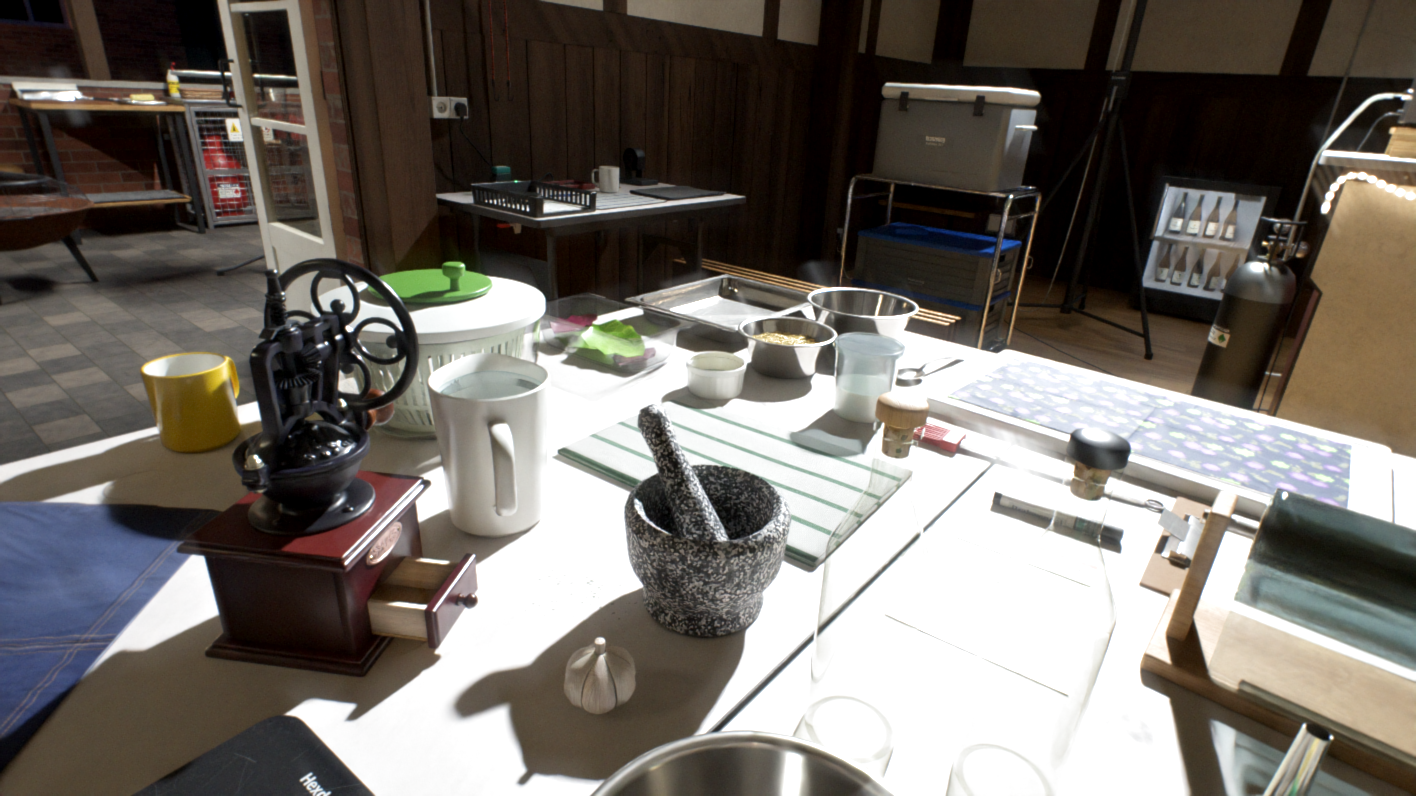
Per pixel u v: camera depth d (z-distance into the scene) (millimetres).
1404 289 2313
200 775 435
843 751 499
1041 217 5406
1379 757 500
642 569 577
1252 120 4498
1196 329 4377
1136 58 4780
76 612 578
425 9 2442
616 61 3146
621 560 686
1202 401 1107
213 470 796
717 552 544
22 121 4766
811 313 1512
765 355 1129
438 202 2549
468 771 468
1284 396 2584
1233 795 484
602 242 2514
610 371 1140
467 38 2599
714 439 923
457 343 832
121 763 460
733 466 858
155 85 5294
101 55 5030
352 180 2442
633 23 3159
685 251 3145
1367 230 2330
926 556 720
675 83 3456
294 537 518
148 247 4809
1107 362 3694
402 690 527
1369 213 2316
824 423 1002
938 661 585
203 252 4767
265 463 497
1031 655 596
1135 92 4834
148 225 5443
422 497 769
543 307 919
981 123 2856
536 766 475
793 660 578
